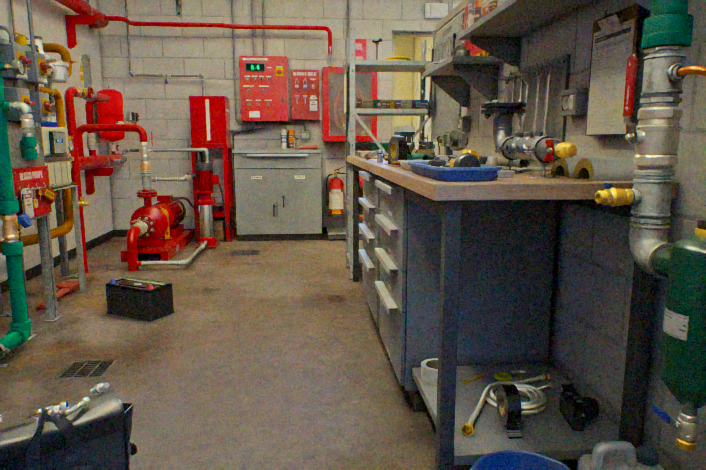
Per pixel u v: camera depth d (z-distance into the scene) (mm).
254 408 2058
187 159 5707
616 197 1126
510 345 2006
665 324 1027
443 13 5630
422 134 4247
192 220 5819
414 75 9035
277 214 5466
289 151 5352
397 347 2045
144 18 5440
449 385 1392
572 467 1685
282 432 1890
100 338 2795
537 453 1448
